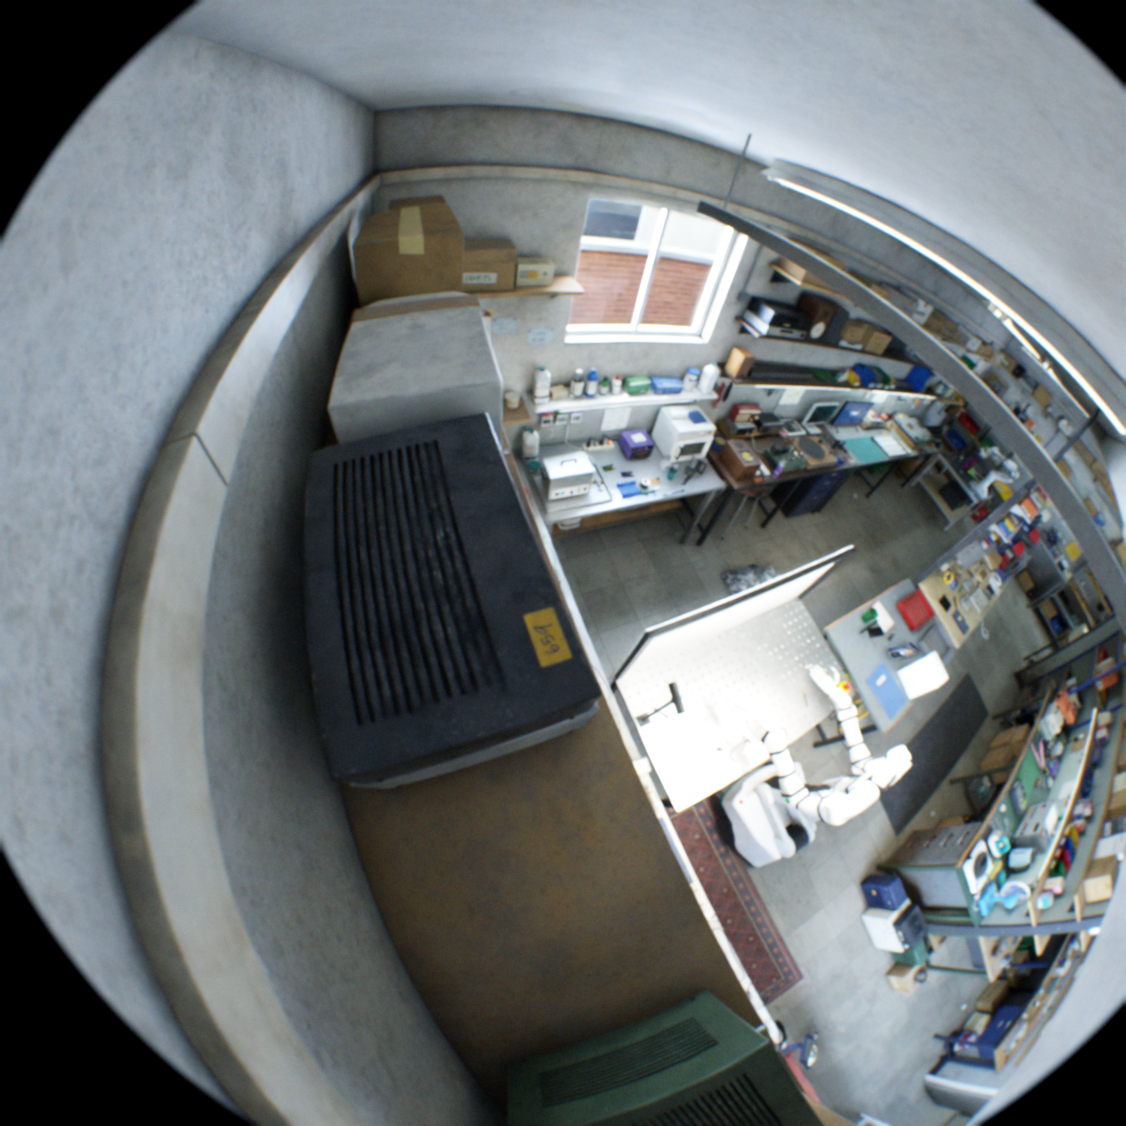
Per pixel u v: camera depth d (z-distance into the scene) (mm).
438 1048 132
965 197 275
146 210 62
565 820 317
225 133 98
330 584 250
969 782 2501
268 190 220
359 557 275
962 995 1066
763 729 1600
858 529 4106
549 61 312
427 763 229
